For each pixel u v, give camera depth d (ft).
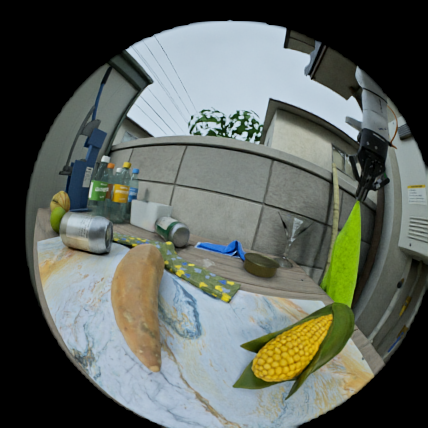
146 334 0.165
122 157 1.714
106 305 0.243
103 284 0.318
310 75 1.268
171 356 0.201
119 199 1.024
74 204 0.762
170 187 1.686
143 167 1.695
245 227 1.647
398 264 0.613
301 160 1.437
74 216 0.324
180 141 1.559
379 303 0.776
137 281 0.277
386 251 0.990
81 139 0.759
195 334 0.311
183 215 1.708
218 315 0.431
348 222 0.696
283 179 1.532
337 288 0.651
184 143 1.573
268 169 1.539
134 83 0.975
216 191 1.638
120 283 0.242
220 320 0.406
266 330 0.382
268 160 1.523
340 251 0.704
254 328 0.389
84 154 1.044
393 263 0.747
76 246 0.333
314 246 1.584
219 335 0.332
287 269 1.163
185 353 0.228
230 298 0.525
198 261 0.899
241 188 1.601
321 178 1.481
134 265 0.319
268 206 1.611
